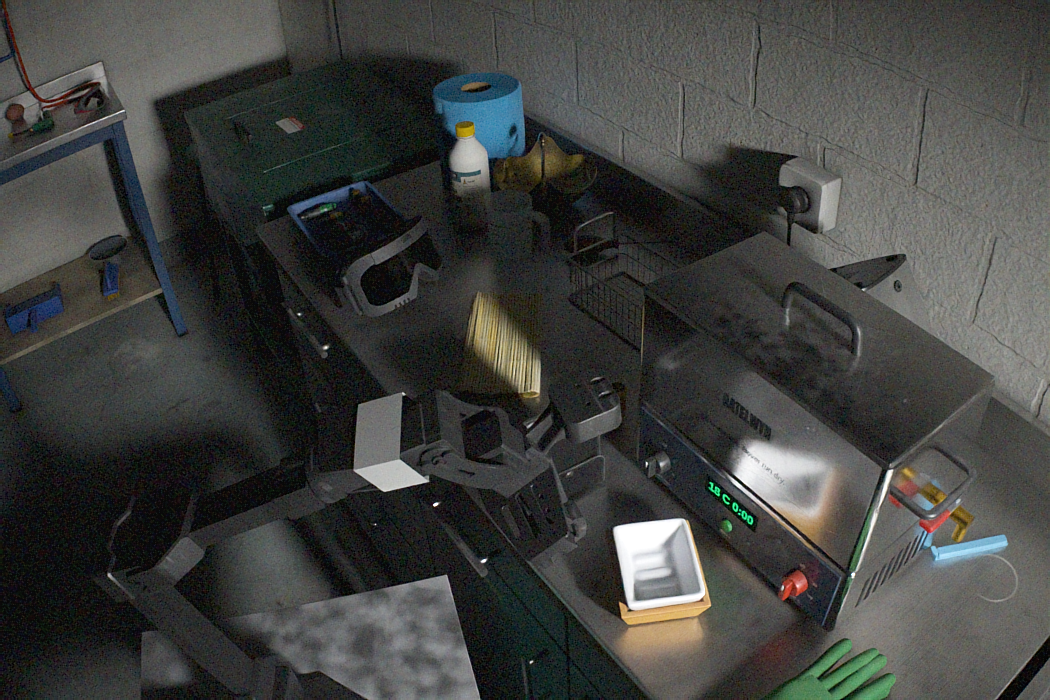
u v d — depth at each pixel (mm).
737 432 857
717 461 914
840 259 1196
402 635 1105
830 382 767
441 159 1663
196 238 3315
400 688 1040
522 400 1195
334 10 2447
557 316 1343
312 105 2158
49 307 2672
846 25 996
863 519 731
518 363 1245
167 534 661
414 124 1987
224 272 3234
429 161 1896
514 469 631
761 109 1206
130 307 3096
